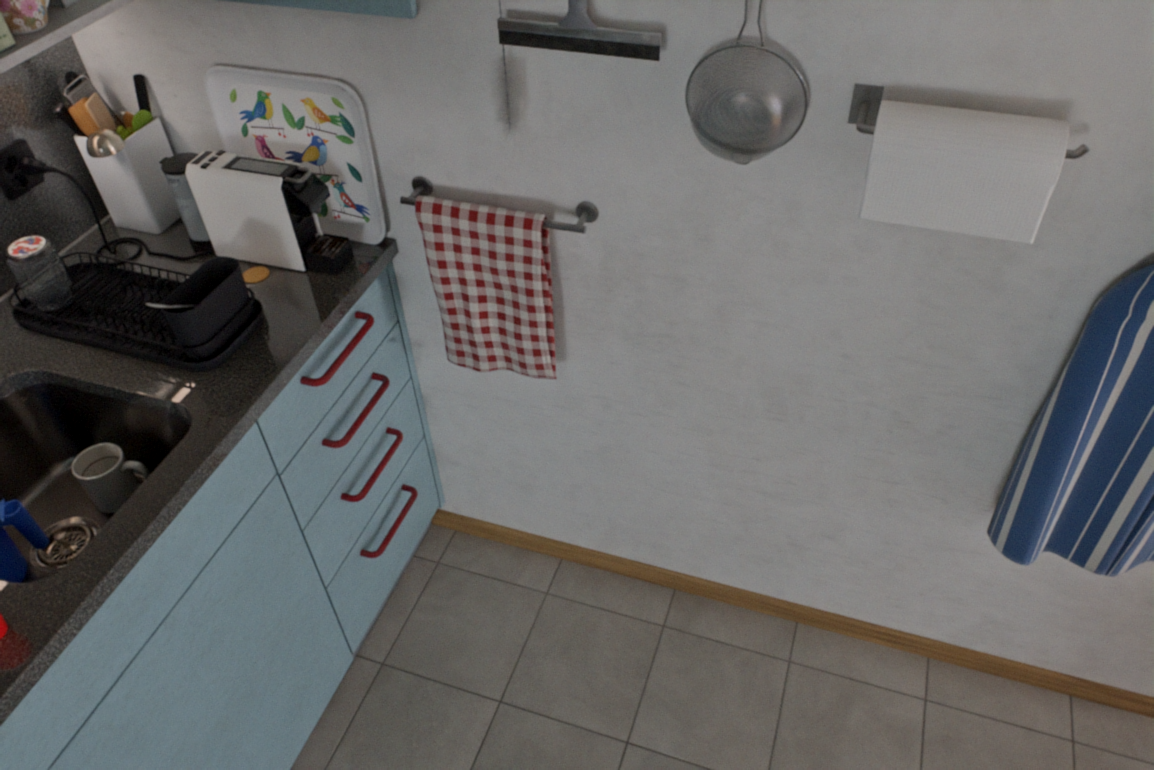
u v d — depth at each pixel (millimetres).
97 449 1532
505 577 2246
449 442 2126
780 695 1990
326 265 1639
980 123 1131
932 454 1646
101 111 1638
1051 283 1342
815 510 1855
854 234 1398
